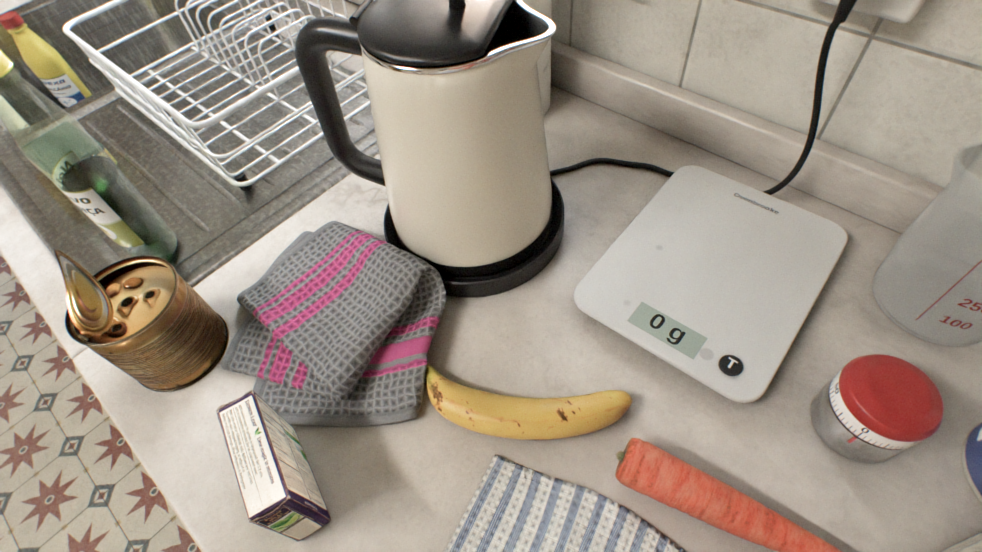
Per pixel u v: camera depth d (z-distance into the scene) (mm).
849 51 429
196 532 371
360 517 369
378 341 421
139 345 386
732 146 539
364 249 470
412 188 401
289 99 693
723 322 419
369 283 452
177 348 411
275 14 785
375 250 462
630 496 364
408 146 370
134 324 398
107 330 375
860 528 340
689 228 480
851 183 479
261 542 364
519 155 390
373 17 346
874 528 339
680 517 353
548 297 468
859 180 472
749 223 478
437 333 455
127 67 1072
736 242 466
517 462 384
